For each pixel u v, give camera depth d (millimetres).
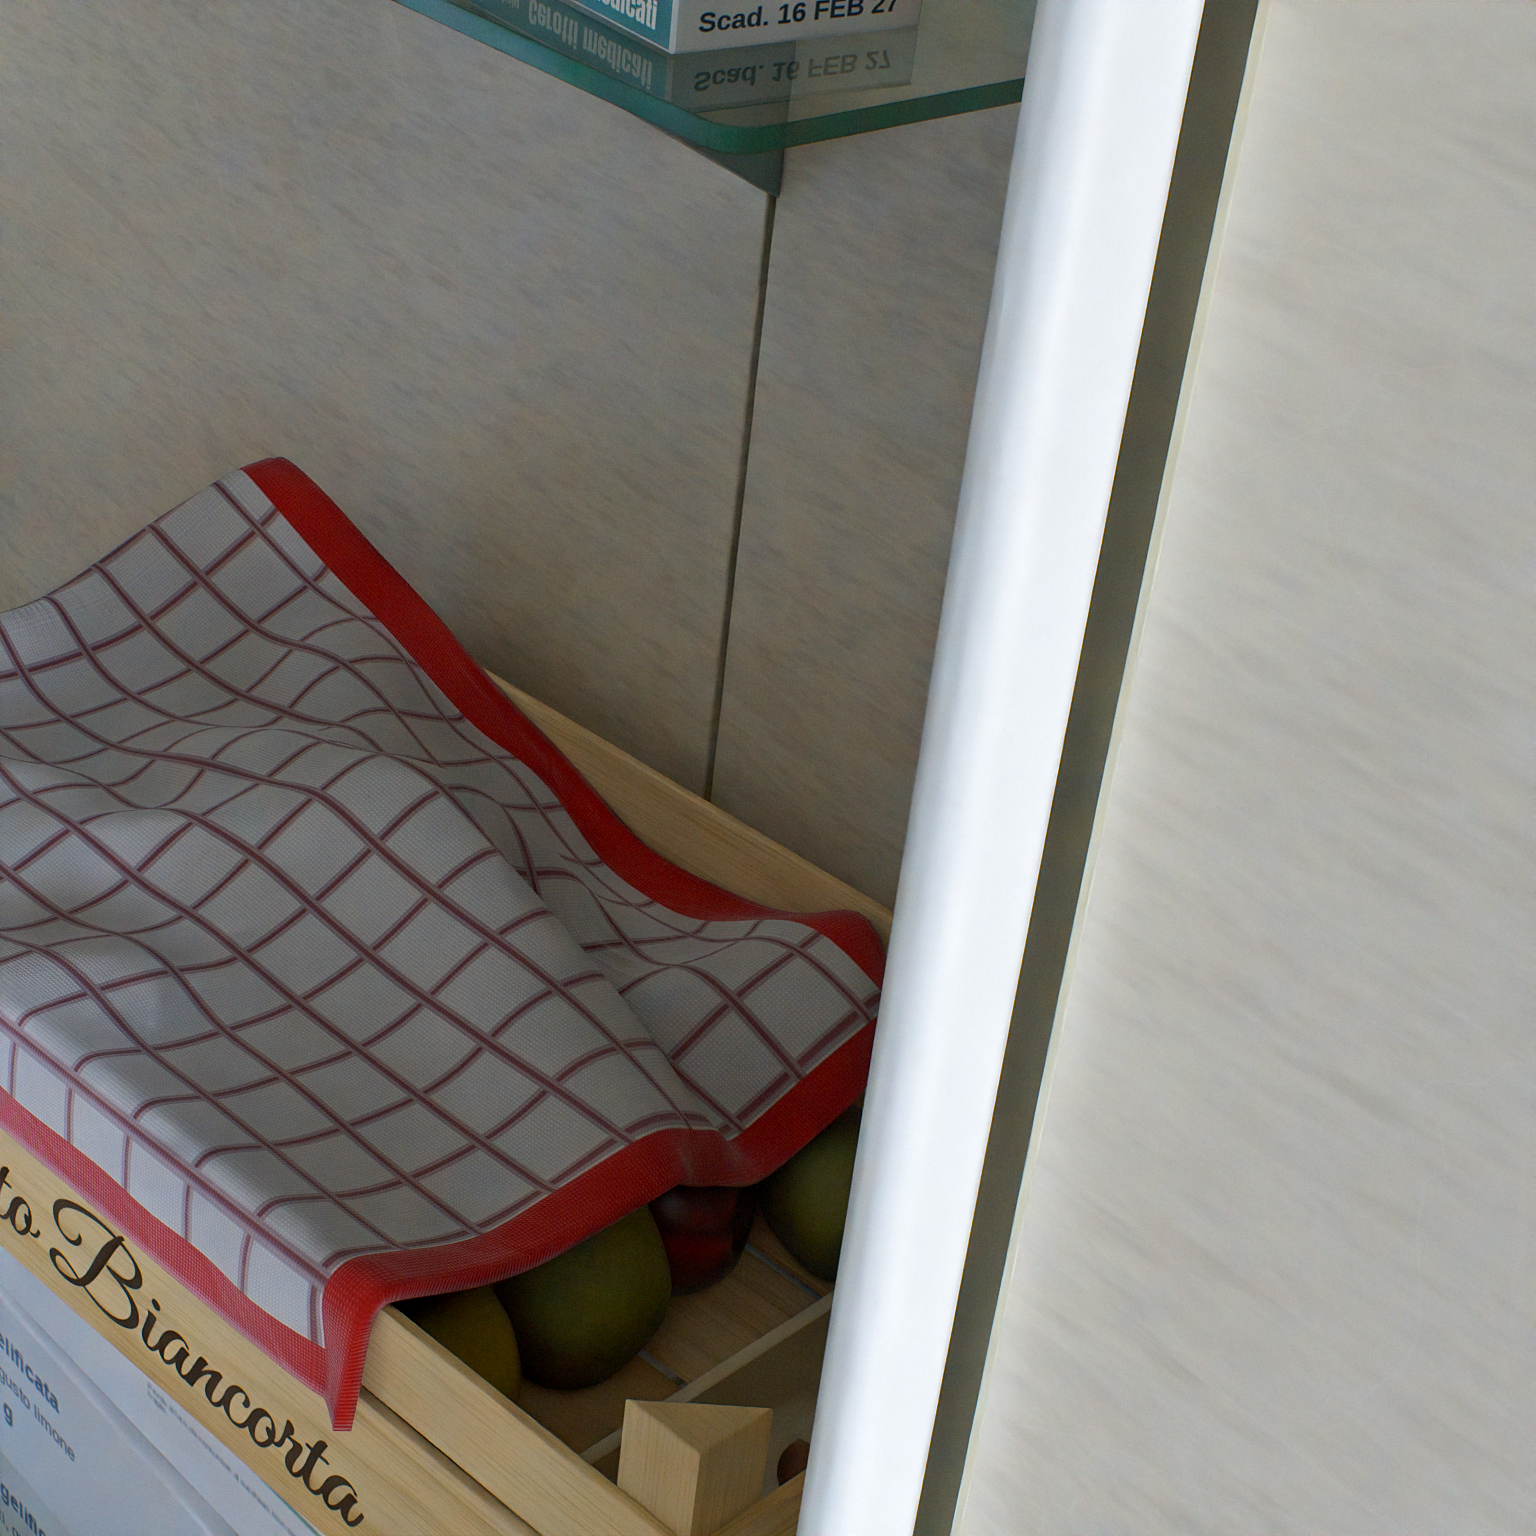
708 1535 808
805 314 1061
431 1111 980
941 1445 537
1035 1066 482
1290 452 387
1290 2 364
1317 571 390
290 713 1179
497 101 1164
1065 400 393
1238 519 398
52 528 1600
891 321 1027
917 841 436
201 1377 977
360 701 1174
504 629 1282
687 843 1154
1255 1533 462
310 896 1055
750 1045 1053
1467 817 383
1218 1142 440
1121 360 397
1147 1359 470
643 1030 1024
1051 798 442
